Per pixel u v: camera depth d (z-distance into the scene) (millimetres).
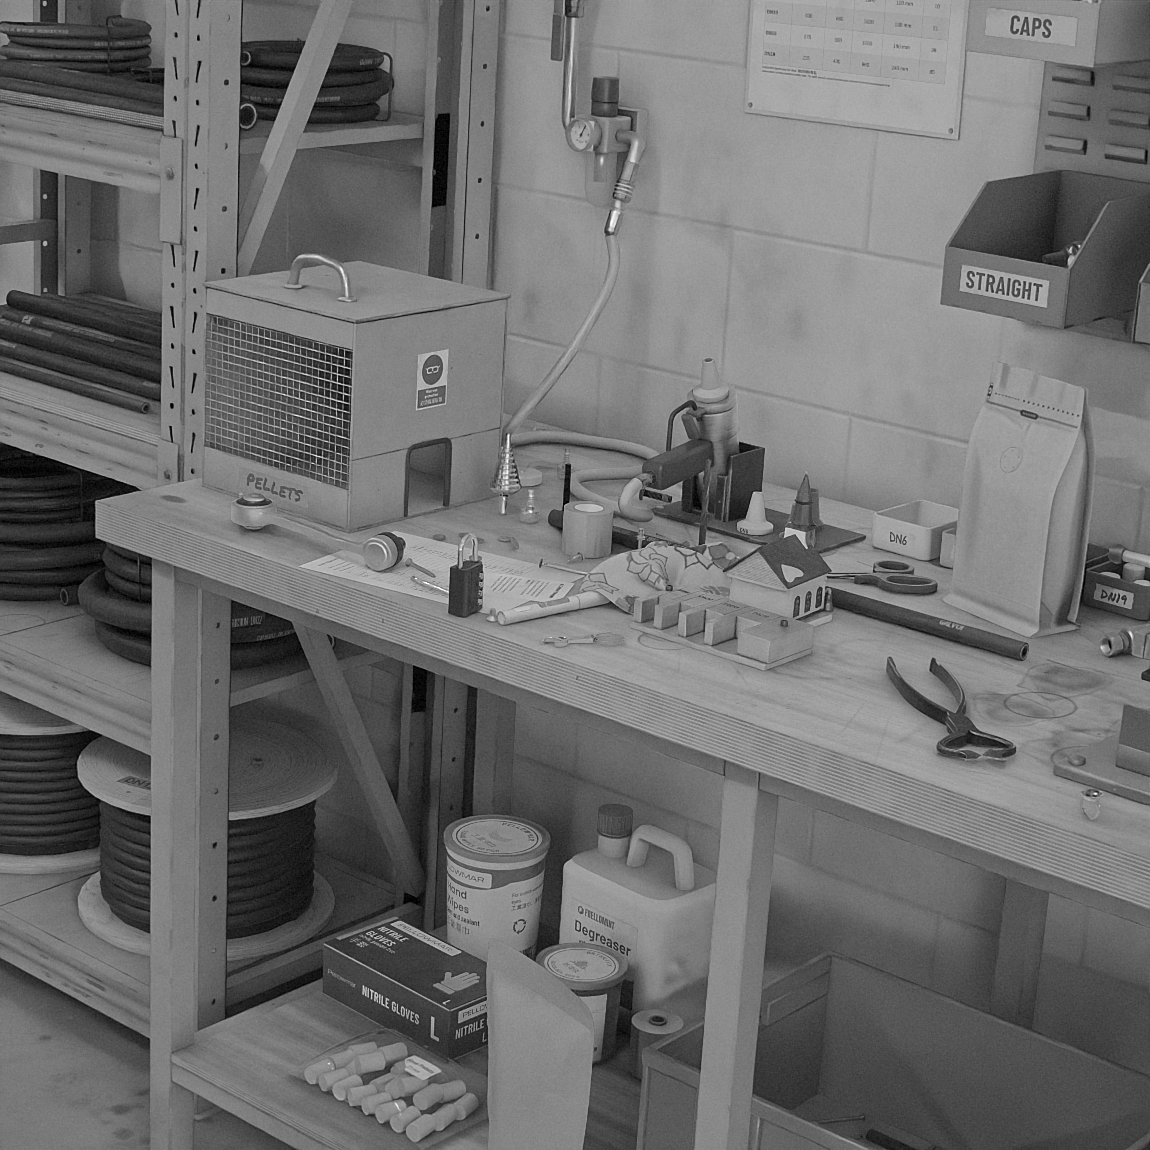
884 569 2711
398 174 3434
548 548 2753
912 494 2975
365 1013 3144
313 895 3598
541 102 3239
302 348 2984
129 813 3414
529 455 3139
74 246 3835
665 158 3123
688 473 2813
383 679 3651
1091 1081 2736
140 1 3719
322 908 3558
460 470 2883
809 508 2547
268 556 2666
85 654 3362
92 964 3373
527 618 2502
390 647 2633
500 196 3318
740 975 2395
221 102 2891
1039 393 2535
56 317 3660
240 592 2777
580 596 2546
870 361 2978
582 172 3216
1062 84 2725
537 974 2714
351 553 2690
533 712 3461
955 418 2914
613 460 3138
